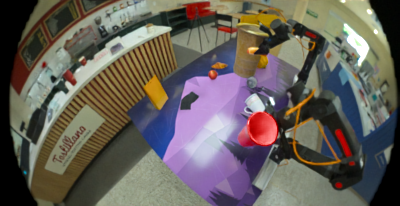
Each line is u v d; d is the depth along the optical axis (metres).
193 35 3.052
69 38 0.924
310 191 0.689
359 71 0.877
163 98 0.651
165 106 0.661
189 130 0.567
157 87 0.580
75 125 0.630
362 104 0.380
